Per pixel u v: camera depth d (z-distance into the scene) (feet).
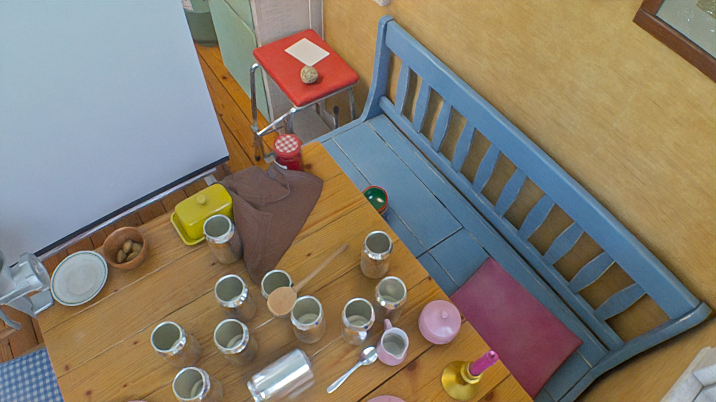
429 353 2.934
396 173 4.944
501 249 4.499
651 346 3.273
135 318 2.919
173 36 2.736
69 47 2.348
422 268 3.273
